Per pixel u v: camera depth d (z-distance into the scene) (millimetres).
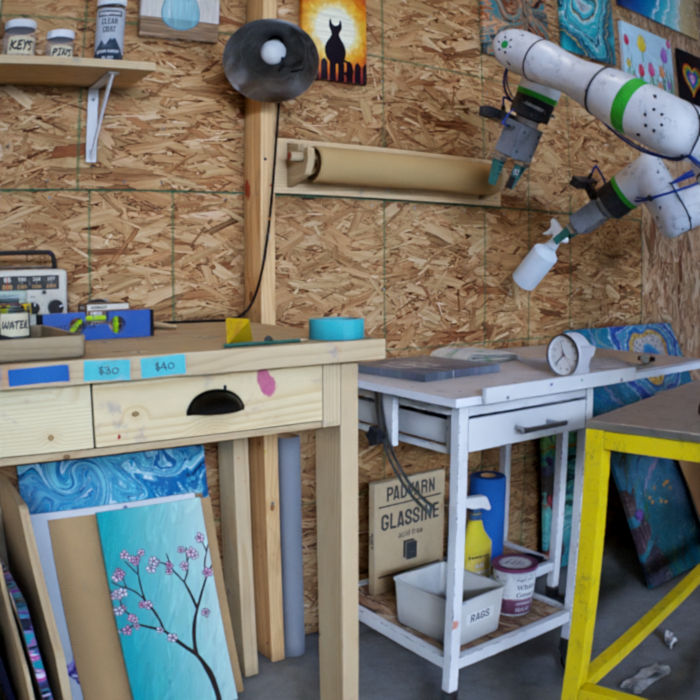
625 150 2733
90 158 1656
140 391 1190
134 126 1713
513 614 1819
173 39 1735
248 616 1837
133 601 1649
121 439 1177
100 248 1695
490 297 2379
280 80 1746
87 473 1690
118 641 1631
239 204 1883
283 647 1944
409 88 2147
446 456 2327
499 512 2147
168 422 1220
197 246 1830
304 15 1915
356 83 2023
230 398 1260
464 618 1664
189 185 1805
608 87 1454
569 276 2585
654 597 2240
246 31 1644
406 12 2122
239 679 1772
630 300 2799
